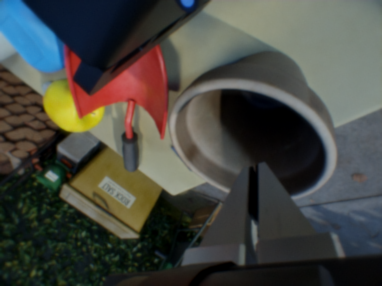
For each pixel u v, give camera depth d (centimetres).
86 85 9.1
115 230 183.8
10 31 25.7
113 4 5.5
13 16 23.5
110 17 5.9
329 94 19.6
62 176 167.5
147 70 25.6
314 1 15.6
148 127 35.5
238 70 12.2
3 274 169.5
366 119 91.9
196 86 12.8
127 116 31.2
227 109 21.6
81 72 8.7
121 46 7.1
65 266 192.1
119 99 31.1
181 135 17.8
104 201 166.4
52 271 186.2
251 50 19.9
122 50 7.4
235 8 18.1
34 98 171.2
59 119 29.6
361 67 17.1
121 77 27.8
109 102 30.5
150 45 11.8
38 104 172.1
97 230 215.4
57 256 191.6
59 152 174.6
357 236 149.1
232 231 8.6
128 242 222.7
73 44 7.1
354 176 114.7
